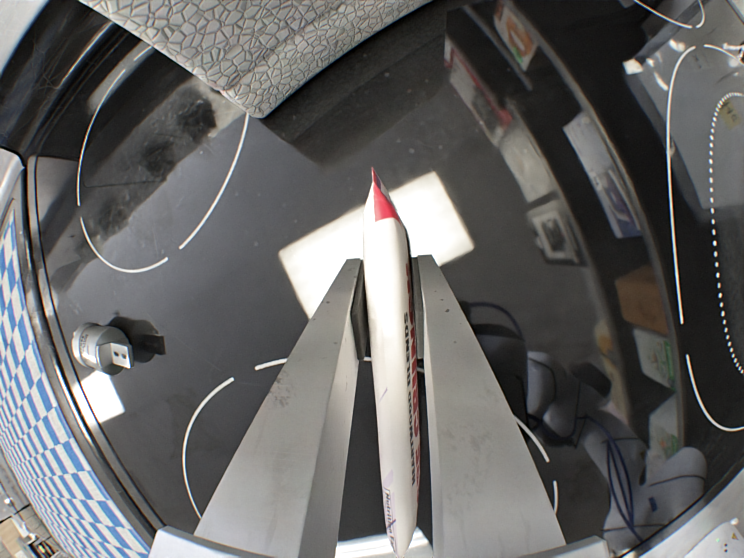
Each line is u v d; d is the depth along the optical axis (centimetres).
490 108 12.4
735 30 7.1
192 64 8.0
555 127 12.0
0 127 12.4
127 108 15.2
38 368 19.2
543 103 11.9
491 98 12.3
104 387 17.1
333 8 9.6
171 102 14.6
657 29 9.9
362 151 13.3
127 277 15.8
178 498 16.9
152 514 17.7
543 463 13.1
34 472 24.2
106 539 21.1
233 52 8.7
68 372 17.8
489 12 11.8
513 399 13.2
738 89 8.7
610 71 11.1
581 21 11.0
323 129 13.5
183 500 16.9
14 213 18.9
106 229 15.9
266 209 14.1
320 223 13.8
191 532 17.3
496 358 13.2
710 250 10.9
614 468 12.5
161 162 14.9
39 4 5.5
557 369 12.8
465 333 7.3
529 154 12.3
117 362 14.5
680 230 11.2
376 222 9.2
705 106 9.9
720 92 9.3
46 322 18.7
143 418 16.6
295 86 12.8
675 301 11.5
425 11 12.3
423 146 12.9
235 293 14.7
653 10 9.6
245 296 14.6
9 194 19.0
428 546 14.4
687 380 11.6
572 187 12.1
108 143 15.6
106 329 14.4
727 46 8.1
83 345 13.7
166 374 15.8
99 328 14.4
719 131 9.9
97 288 16.4
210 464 16.0
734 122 9.4
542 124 12.1
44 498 25.4
